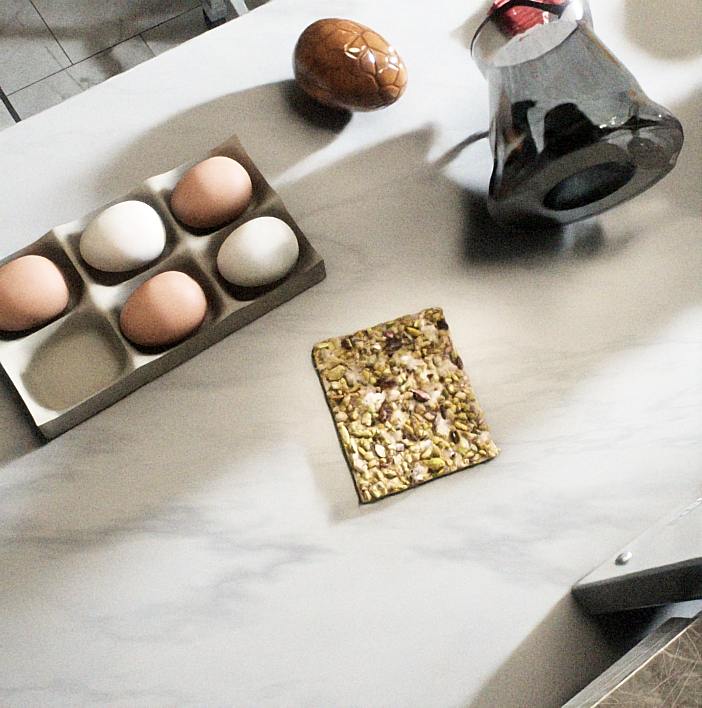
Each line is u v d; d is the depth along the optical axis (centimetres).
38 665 46.2
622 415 54.3
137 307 48.6
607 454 53.4
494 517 51.4
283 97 59.1
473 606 49.6
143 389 51.6
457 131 59.7
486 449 51.9
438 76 61.0
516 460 52.7
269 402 52.2
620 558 48.1
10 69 156.4
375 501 50.9
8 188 54.8
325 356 52.5
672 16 65.0
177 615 47.8
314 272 53.1
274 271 51.2
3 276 48.1
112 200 55.3
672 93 62.7
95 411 50.4
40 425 47.4
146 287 49.1
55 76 157.0
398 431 51.6
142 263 51.4
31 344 49.7
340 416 51.4
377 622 48.8
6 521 48.4
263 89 59.1
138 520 49.2
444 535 50.7
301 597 48.8
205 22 162.6
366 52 53.9
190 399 51.7
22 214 54.3
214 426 51.3
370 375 52.7
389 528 50.5
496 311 55.7
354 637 48.4
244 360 52.8
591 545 51.5
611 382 55.0
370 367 52.7
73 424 50.0
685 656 38.6
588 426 53.9
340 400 52.1
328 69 54.1
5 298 47.8
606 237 58.3
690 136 61.7
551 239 57.8
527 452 52.9
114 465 50.0
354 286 55.2
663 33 64.4
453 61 61.5
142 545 48.7
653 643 39.8
